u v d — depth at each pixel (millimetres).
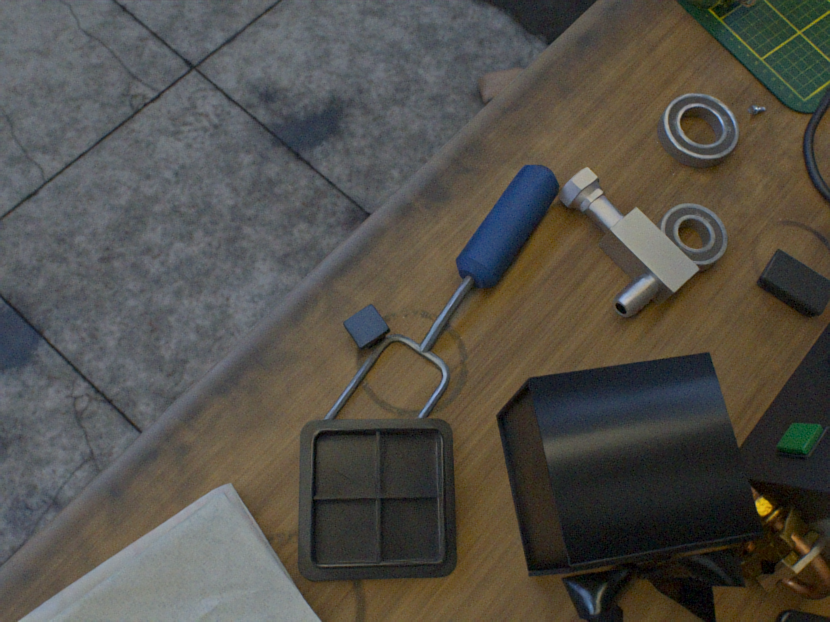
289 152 1617
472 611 494
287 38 1714
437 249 577
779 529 481
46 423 1386
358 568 477
